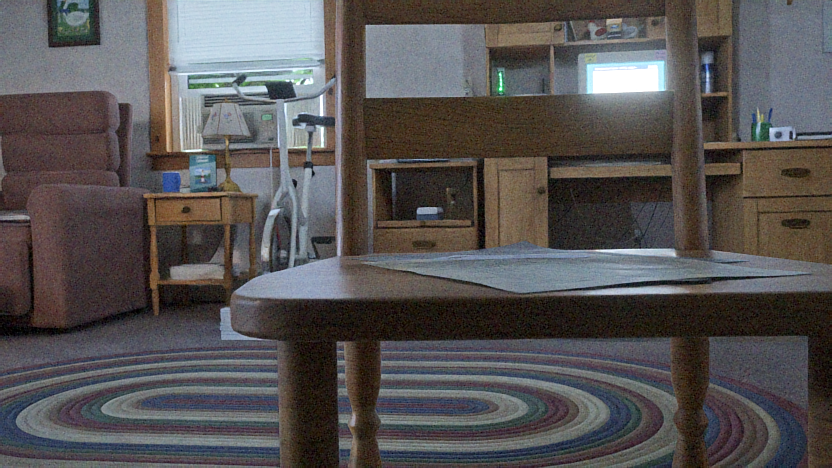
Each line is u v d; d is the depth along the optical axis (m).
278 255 3.385
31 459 1.584
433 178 4.088
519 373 2.311
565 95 0.816
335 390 0.475
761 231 3.279
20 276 3.145
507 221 3.425
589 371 2.314
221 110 3.903
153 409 1.969
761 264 0.588
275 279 0.541
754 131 3.446
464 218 4.073
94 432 1.770
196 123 4.312
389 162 3.698
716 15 3.542
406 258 0.727
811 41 3.798
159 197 3.730
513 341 2.877
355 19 0.818
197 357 2.657
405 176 4.109
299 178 4.192
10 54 4.406
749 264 0.591
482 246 3.908
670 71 0.807
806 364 2.378
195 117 4.318
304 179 3.838
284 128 3.463
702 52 3.783
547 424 1.768
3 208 3.868
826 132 3.284
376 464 0.769
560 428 1.731
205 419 1.870
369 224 4.142
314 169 4.178
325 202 4.176
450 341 2.903
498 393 2.065
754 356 2.515
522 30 3.667
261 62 4.220
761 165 3.264
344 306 0.420
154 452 1.615
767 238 3.272
